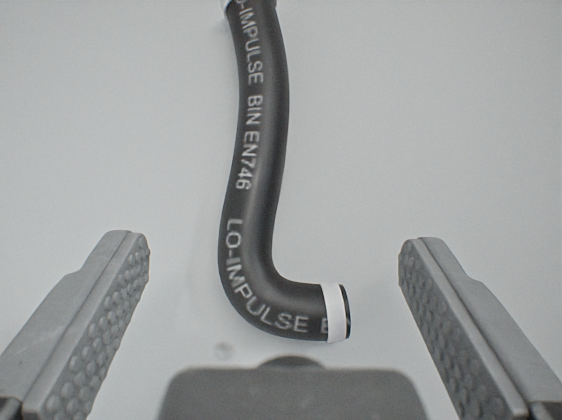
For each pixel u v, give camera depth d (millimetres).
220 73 200
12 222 179
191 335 176
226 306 179
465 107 208
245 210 164
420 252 106
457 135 204
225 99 198
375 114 203
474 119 207
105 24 201
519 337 79
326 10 212
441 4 218
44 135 188
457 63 212
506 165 203
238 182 168
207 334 176
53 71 194
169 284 179
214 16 206
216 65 201
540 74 215
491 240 195
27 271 175
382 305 185
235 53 189
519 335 80
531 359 74
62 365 70
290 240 187
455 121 206
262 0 182
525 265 194
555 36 220
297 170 194
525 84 213
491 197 199
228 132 195
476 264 192
